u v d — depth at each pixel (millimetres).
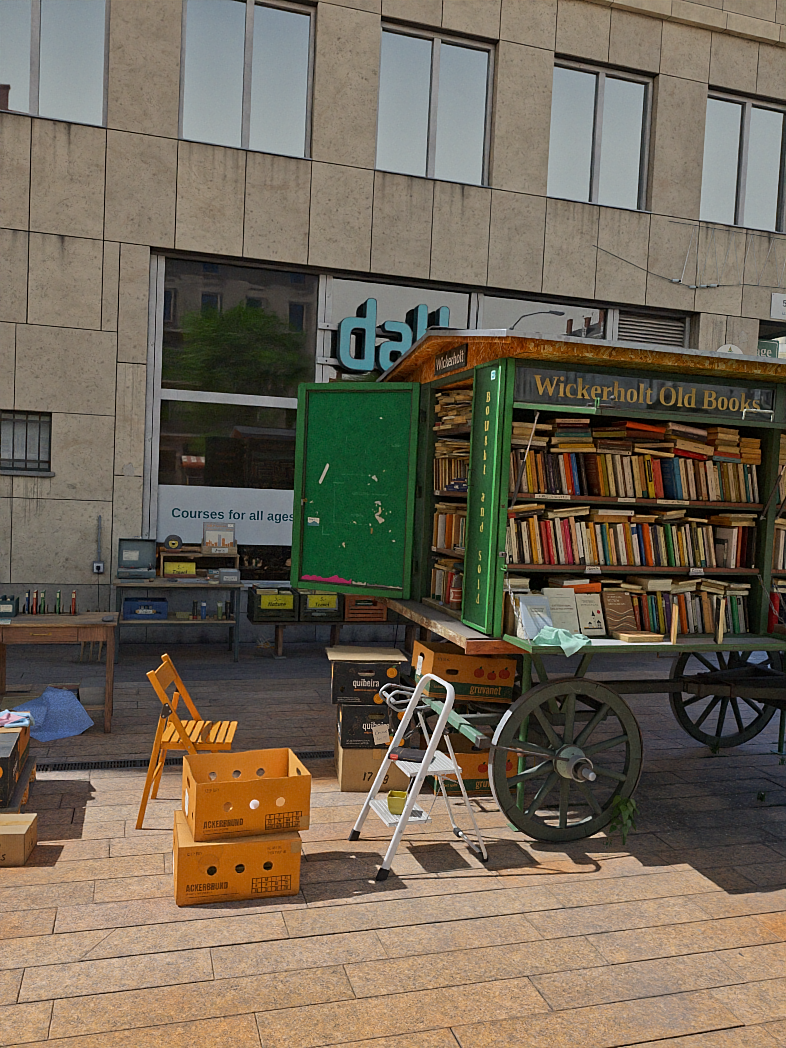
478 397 4283
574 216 10041
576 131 10161
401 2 9291
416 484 5163
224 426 12831
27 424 8549
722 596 4514
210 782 3976
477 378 4303
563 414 4481
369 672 4988
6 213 8317
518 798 4512
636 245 10301
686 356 4046
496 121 9689
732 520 4523
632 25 10096
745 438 4488
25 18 8404
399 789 4986
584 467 4228
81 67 8576
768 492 4488
